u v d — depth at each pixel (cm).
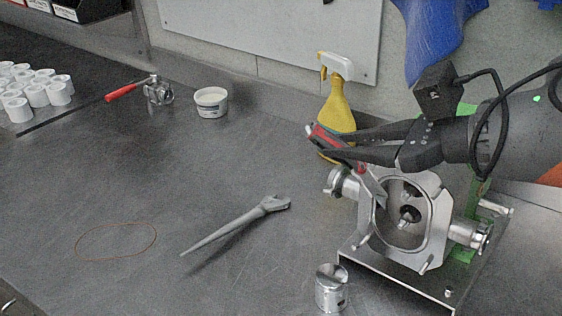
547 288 88.1
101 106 150.0
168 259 96.8
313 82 129.1
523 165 54.3
